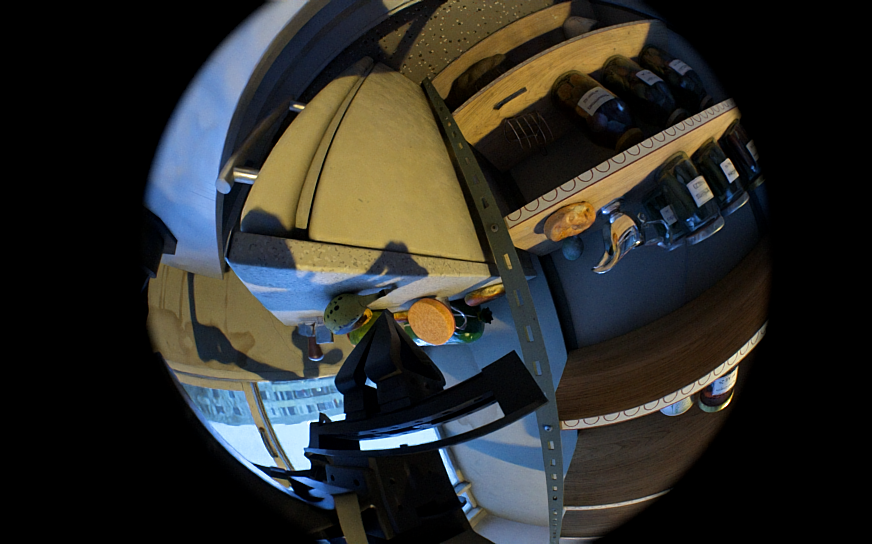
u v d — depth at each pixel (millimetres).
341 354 497
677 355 96
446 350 689
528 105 330
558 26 195
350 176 139
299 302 149
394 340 88
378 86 256
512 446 413
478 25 280
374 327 116
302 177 104
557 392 221
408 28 261
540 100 314
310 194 113
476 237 273
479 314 446
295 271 83
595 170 161
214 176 57
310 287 115
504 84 272
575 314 404
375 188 158
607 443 167
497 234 245
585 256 404
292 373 334
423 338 278
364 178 151
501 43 318
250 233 60
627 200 228
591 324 369
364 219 136
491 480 398
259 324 310
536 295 487
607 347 286
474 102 315
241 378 175
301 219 104
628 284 315
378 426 52
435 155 293
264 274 71
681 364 75
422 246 177
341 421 59
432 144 307
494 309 573
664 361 112
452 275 192
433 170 262
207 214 78
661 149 94
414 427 60
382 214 154
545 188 492
